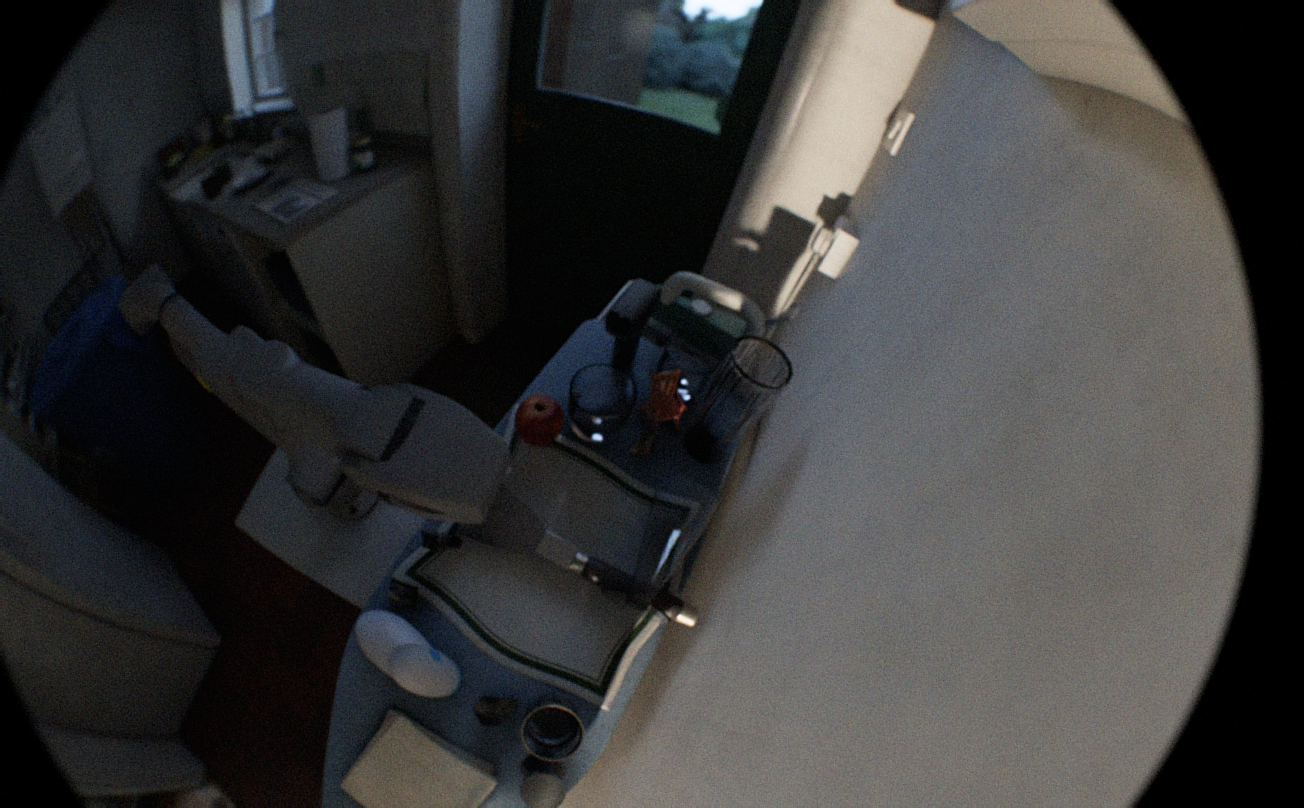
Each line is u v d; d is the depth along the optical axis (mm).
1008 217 154
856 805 92
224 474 1198
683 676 389
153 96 668
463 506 260
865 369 343
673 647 486
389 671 314
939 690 100
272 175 944
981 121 185
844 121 556
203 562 982
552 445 559
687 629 478
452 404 285
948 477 167
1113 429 62
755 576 372
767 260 891
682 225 1169
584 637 426
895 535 193
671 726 327
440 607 415
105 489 908
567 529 497
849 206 665
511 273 1665
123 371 682
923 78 346
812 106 566
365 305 1163
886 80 442
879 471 245
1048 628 65
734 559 463
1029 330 127
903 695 117
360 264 1051
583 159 1127
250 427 1339
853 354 390
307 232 801
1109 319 68
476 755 326
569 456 554
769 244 857
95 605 305
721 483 568
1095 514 63
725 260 929
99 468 841
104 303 571
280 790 616
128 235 1106
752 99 763
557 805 241
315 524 492
